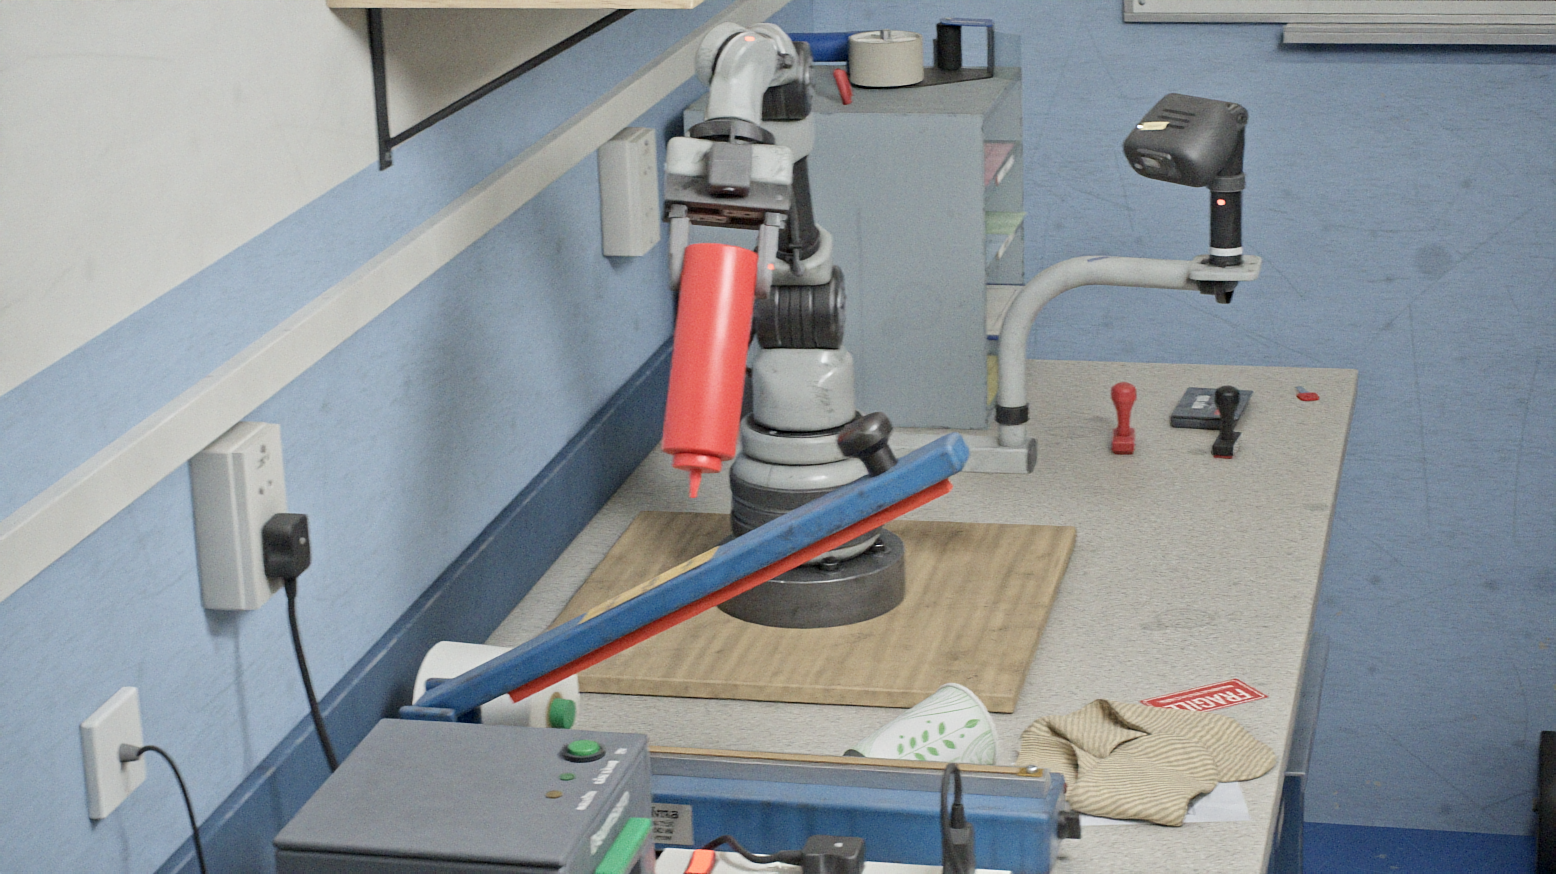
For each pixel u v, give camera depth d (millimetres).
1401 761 4309
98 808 2102
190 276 2237
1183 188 4135
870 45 3442
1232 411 3300
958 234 3365
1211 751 2550
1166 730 2561
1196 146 2606
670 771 2405
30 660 2015
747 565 2329
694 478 2344
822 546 2325
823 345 2798
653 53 3414
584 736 2189
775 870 2279
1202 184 2621
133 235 2142
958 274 3379
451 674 2546
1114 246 4181
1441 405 4145
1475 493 4171
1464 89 4013
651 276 3439
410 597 2714
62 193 2035
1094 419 3449
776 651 2764
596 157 3216
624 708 2697
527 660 2395
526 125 2985
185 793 2128
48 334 2023
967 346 3401
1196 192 4133
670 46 3481
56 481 2042
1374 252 4103
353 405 2563
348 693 2520
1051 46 4118
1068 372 3628
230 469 2238
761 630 2814
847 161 3369
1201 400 3455
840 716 2663
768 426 2815
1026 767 2347
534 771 2134
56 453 2040
